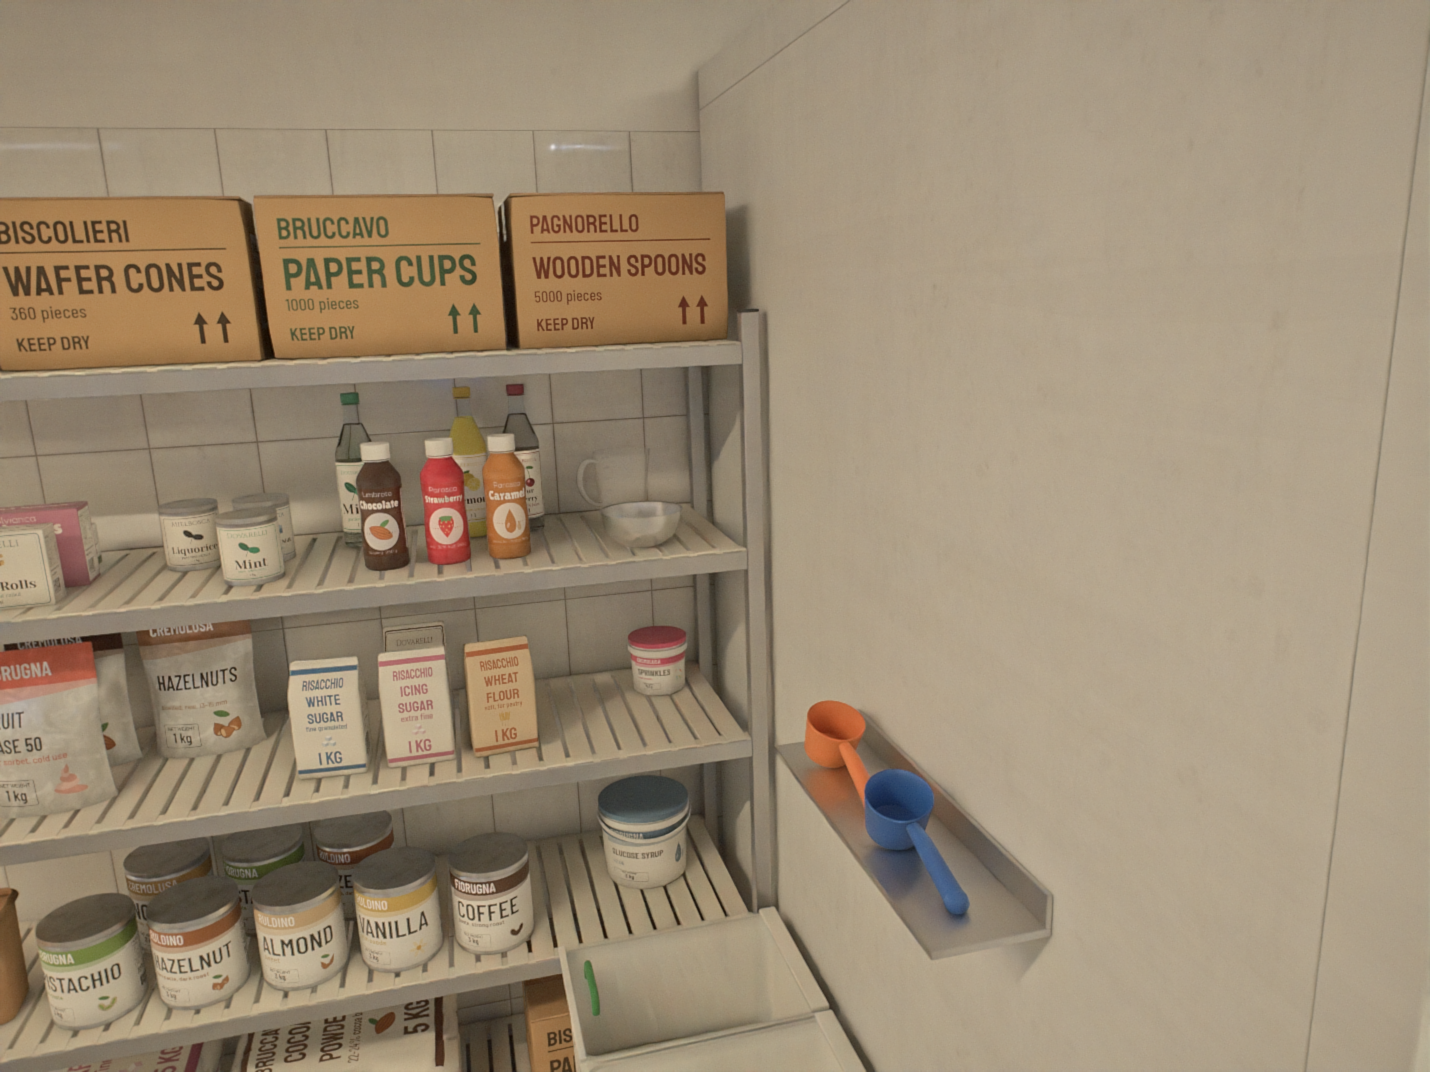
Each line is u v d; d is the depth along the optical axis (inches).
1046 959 43.15
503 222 73.18
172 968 72.72
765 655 77.10
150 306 63.78
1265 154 28.10
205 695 77.04
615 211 69.60
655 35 82.79
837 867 68.05
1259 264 28.65
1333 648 27.38
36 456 78.05
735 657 89.26
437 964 77.64
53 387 61.25
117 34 73.53
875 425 55.46
